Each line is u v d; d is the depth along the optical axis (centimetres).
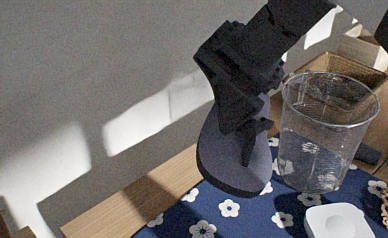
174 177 77.8
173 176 78.0
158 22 81.4
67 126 76.9
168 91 92.4
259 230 68.3
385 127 89.7
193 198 73.6
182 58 91.5
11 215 78.1
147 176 78.0
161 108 93.1
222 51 48.5
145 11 80.2
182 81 95.4
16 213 78.3
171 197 73.9
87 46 73.2
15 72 64.0
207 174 48.5
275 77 48.9
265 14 44.5
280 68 50.4
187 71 95.3
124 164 93.9
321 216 67.5
